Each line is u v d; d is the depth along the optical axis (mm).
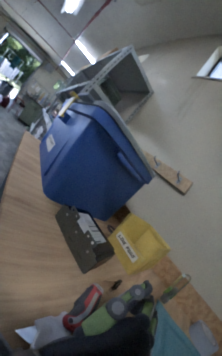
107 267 286
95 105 296
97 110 277
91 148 308
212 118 576
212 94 621
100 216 487
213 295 289
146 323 76
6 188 228
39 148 600
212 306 270
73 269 208
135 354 54
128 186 460
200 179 521
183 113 729
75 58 4005
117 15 1466
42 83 6139
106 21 1725
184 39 1135
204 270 358
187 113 708
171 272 414
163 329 186
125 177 425
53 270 175
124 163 330
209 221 427
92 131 290
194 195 514
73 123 369
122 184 438
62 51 4042
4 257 127
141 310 93
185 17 868
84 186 366
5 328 64
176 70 957
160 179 666
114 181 411
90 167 339
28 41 4002
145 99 989
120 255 357
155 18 1154
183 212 519
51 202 336
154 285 359
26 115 3698
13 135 2505
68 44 3328
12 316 78
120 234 389
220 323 206
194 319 269
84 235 239
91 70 1414
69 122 403
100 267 268
